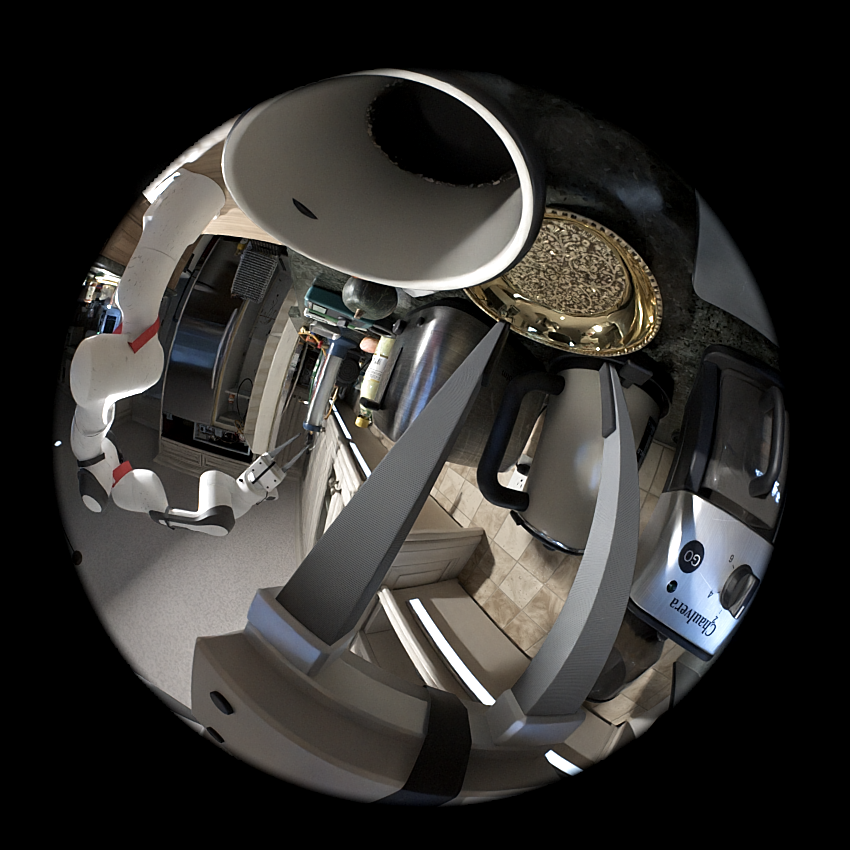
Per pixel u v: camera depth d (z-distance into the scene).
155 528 0.581
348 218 0.050
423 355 0.228
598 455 0.156
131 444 0.800
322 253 0.053
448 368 0.225
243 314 1.288
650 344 0.100
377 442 1.312
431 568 0.536
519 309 0.167
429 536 0.475
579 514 0.165
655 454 0.257
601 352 0.131
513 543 0.497
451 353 0.222
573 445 0.177
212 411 1.368
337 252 0.056
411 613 0.418
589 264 0.078
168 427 1.183
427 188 0.053
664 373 0.109
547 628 0.321
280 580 1.026
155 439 1.195
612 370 0.054
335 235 0.052
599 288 0.092
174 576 0.471
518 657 0.310
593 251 0.066
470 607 0.486
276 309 1.781
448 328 0.217
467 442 0.267
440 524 0.627
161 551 0.509
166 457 1.116
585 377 0.169
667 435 0.207
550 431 0.210
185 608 0.374
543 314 0.161
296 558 1.280
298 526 1.591
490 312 0.169
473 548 0.594
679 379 0.098
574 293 0.114
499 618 0.436
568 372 0.193
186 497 1.047
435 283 0.058
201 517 0.290
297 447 2.231
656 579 0.052
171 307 1.074
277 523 1.525
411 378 0.235
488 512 0.595
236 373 1.702
